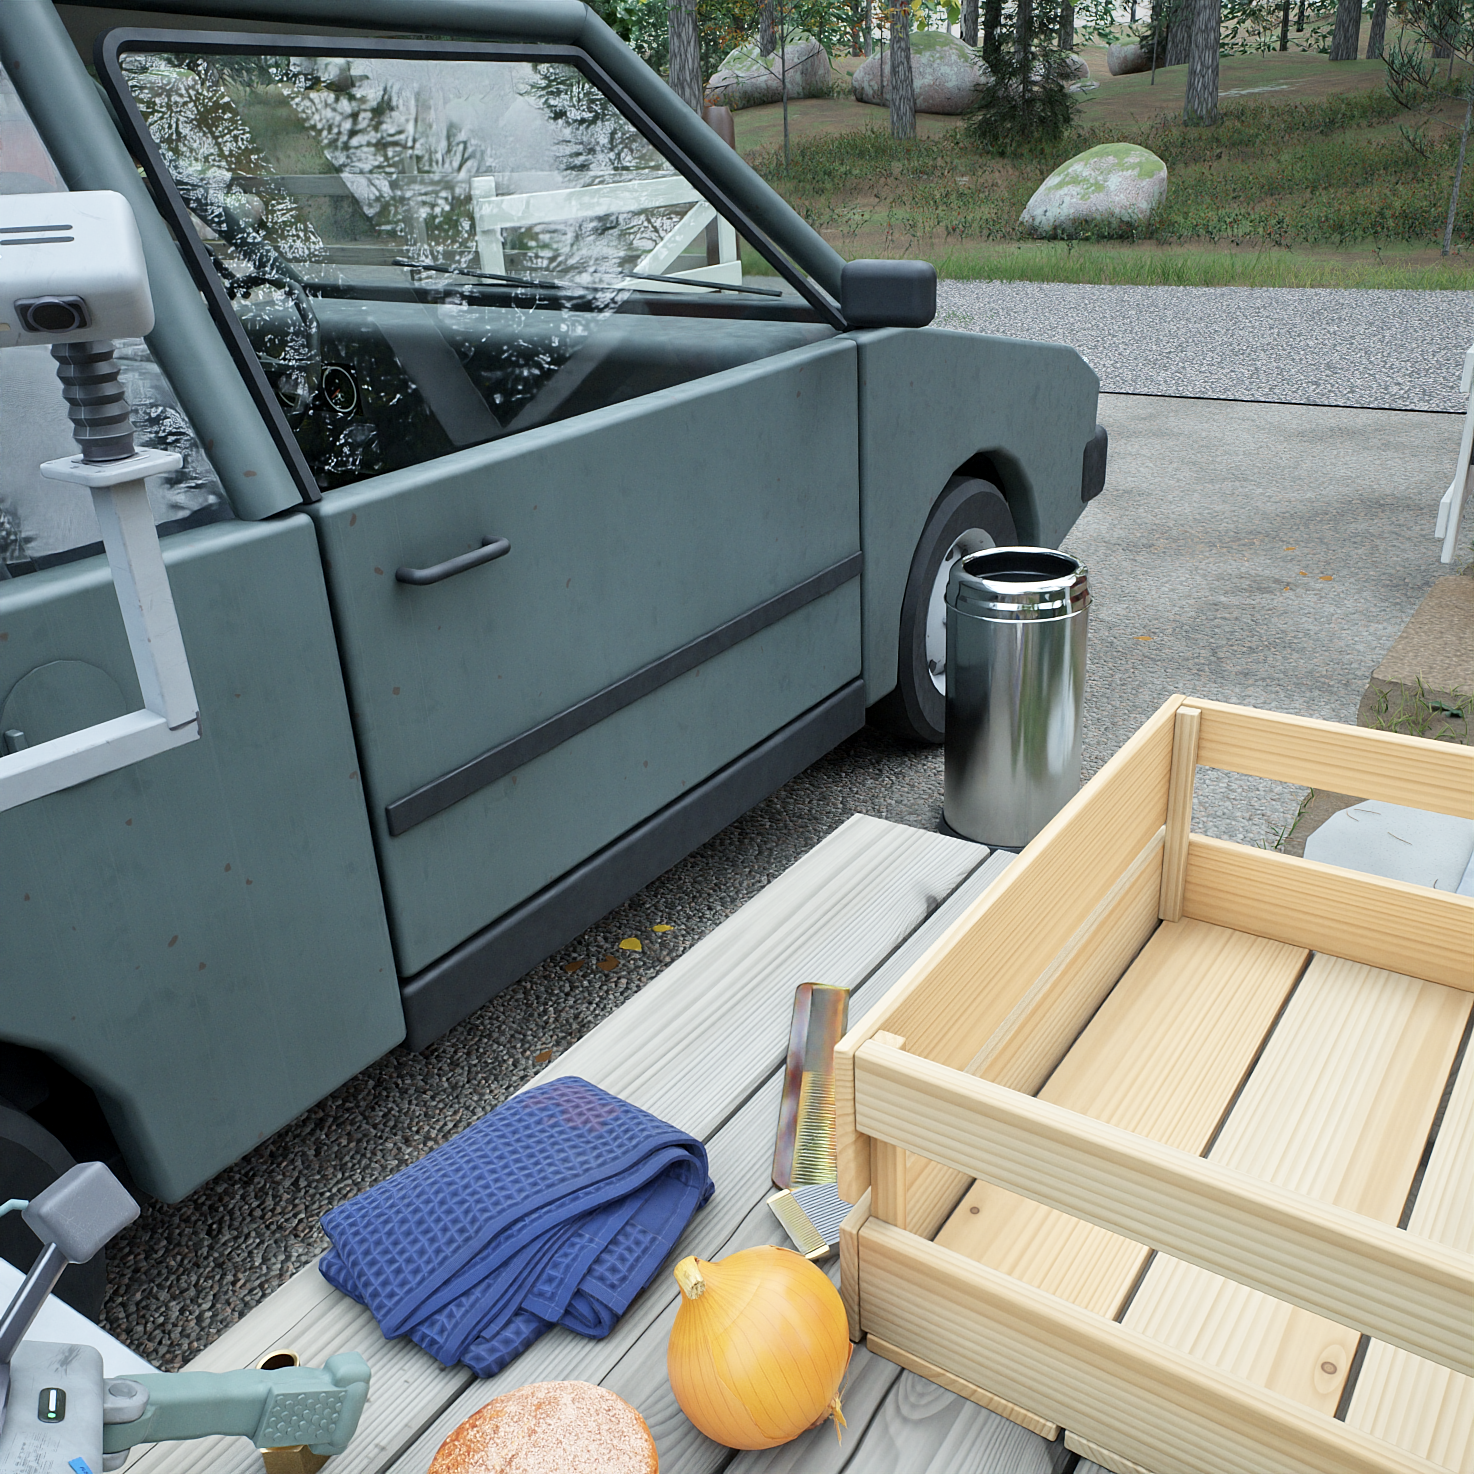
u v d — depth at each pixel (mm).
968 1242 675
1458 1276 453
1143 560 4125
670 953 2342
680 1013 869
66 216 740
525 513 1745
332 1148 1943
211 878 1459
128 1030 1414
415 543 1603
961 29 36840
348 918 1630
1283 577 3923
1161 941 901
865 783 2883
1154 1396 546
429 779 1697
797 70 21603
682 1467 584
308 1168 1909
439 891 1751
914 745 3039
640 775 2060
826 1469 580
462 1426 549
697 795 2199
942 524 2766
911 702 2824
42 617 1254
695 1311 575
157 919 1415
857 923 954
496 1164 698
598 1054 836
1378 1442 506
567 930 1983
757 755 2325
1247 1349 613
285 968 1566
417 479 1594
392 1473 589
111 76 1380
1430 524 4296
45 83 1314
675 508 2002
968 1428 594
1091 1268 657
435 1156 718
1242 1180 493
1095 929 815
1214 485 4830
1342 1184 700
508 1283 646
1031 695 2426
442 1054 2122
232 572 1407
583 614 1877
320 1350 648
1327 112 17025
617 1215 679
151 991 1427
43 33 1311
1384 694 3123
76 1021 1363
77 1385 472
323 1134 1970
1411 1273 462
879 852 1041
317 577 1495
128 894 1382
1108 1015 832
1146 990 853
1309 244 10744
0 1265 890
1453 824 2612
